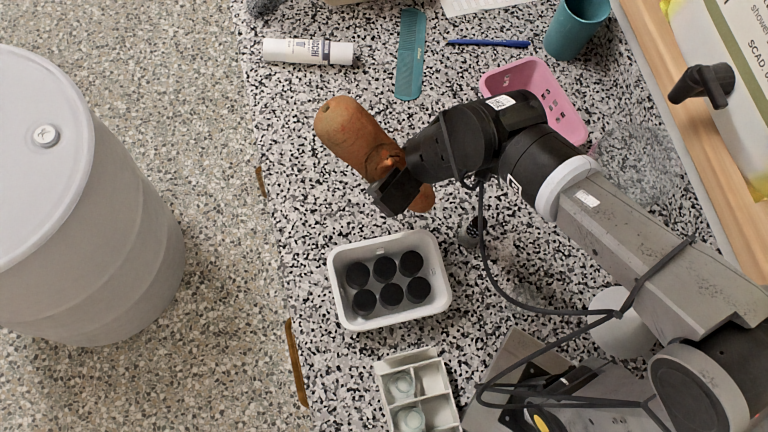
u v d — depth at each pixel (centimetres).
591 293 81.1
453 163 48.9
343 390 73.6
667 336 36.9
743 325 34.2
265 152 83.8
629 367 78.1
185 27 194.6
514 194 85.2
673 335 36.3
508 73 87.2
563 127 87.1
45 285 104.3
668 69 46.4
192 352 159.3
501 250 82.1
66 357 155.7
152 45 191.0
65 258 103.0
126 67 187.4
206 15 197.0
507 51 93.8
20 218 94.2
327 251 79.6
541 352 41.7
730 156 43.8
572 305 80.3
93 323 132.0
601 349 78.5
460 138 48.6
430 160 55.7
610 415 50.0
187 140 180.6
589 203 41.2
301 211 81.2
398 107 88.4
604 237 39.5
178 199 173.9
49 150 98.9
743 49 40.0
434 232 82.0
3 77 102.5
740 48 40.3
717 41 42.2
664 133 84.2
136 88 185.1
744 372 32.9
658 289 35.9
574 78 93.3
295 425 155.5
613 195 41.4
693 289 35.5
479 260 81.3
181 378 156.7
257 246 171.2
